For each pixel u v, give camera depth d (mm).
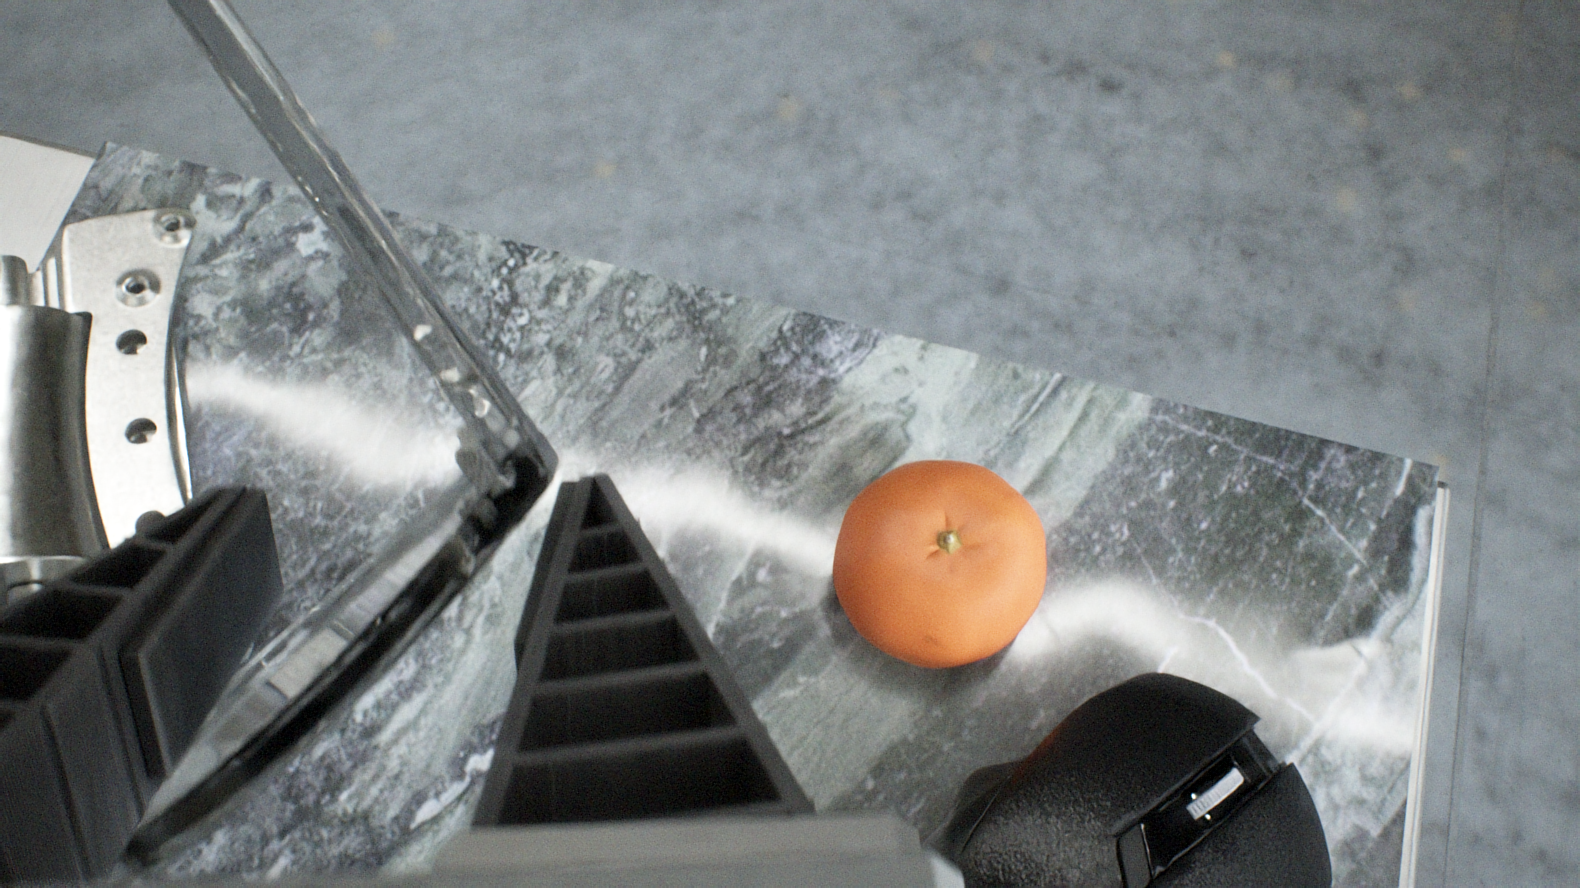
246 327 387
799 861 61
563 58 1449
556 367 385
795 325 391
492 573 363
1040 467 377
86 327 376
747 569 364
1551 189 1414
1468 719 1211
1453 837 1173
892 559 329
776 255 1367
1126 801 312
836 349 389
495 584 361
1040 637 359
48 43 1442
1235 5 1492
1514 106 1451
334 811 339
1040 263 1370
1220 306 1357
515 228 1372
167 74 1431
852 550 336
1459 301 1364
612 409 380
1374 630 362
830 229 1379
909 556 329
